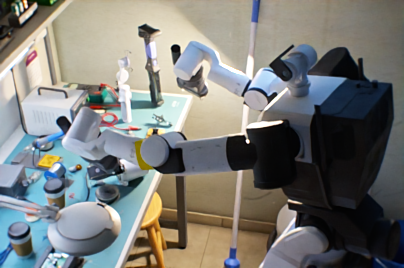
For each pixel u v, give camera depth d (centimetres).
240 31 235.6
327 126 139.4
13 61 173.3
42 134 217.7
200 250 287.4
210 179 284.7
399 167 257.2
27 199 186.4
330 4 221.2
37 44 233.4
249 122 260.4
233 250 247.0
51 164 202.5
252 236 294.8
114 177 199.4
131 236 176.7
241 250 287.0
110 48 253.4
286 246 170.4
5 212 185.7
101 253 170.9
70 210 143.3
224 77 185.0
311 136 139.5
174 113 231.6
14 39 175.2
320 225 161.9
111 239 137.7
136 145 146.7
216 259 282.4
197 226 301.0
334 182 146.7
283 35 232.6
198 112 263.1
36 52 233.3
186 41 243.5
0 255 170.2
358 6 219.3
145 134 220.0
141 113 231.9
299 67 144.0
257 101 179.9
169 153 142.3
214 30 237.8
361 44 227.8
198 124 267.0
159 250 251.1
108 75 261.9
